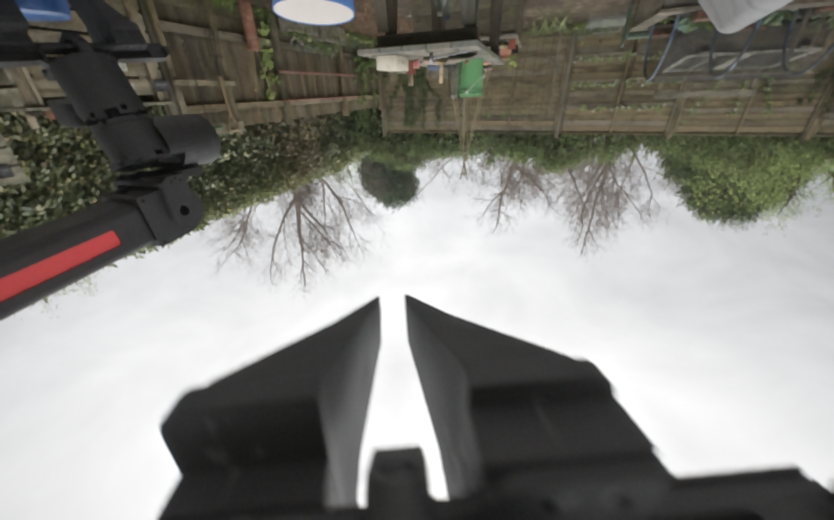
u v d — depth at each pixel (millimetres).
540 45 5882
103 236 316
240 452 61
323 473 61
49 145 3347
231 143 5218
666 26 3158
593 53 5683
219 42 3332
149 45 372
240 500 57
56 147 3488
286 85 4364
